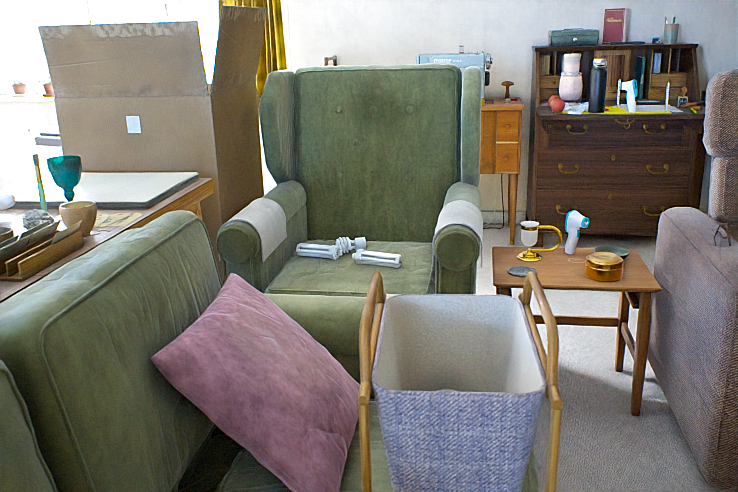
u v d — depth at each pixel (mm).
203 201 2280
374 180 2580
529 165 4012
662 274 2180
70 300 954
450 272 2001
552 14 3892
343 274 2166
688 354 1895
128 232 1416
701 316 1798
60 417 893
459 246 1963
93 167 2308
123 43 2139
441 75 2493
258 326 1239
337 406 1240
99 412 948
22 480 794
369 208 2595
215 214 2288
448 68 2486
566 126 3612
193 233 1336
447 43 4027
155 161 2266
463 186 2454
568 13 3877
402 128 2532
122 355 1011
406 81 2510
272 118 2424
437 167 2537
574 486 1861
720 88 2132
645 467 1930
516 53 3983
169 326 1149
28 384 870
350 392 1326
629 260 2261
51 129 4518
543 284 2079
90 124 2264
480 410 939
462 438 961
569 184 3700
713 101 2151
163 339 1123
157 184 2023
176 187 2014
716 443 1704
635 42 3694
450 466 983
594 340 2698
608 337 2720
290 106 2605
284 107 2527
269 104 2415
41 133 4246
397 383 1241
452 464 982
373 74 2529
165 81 2174
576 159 3656
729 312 1620
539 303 1043
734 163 2155
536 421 962
